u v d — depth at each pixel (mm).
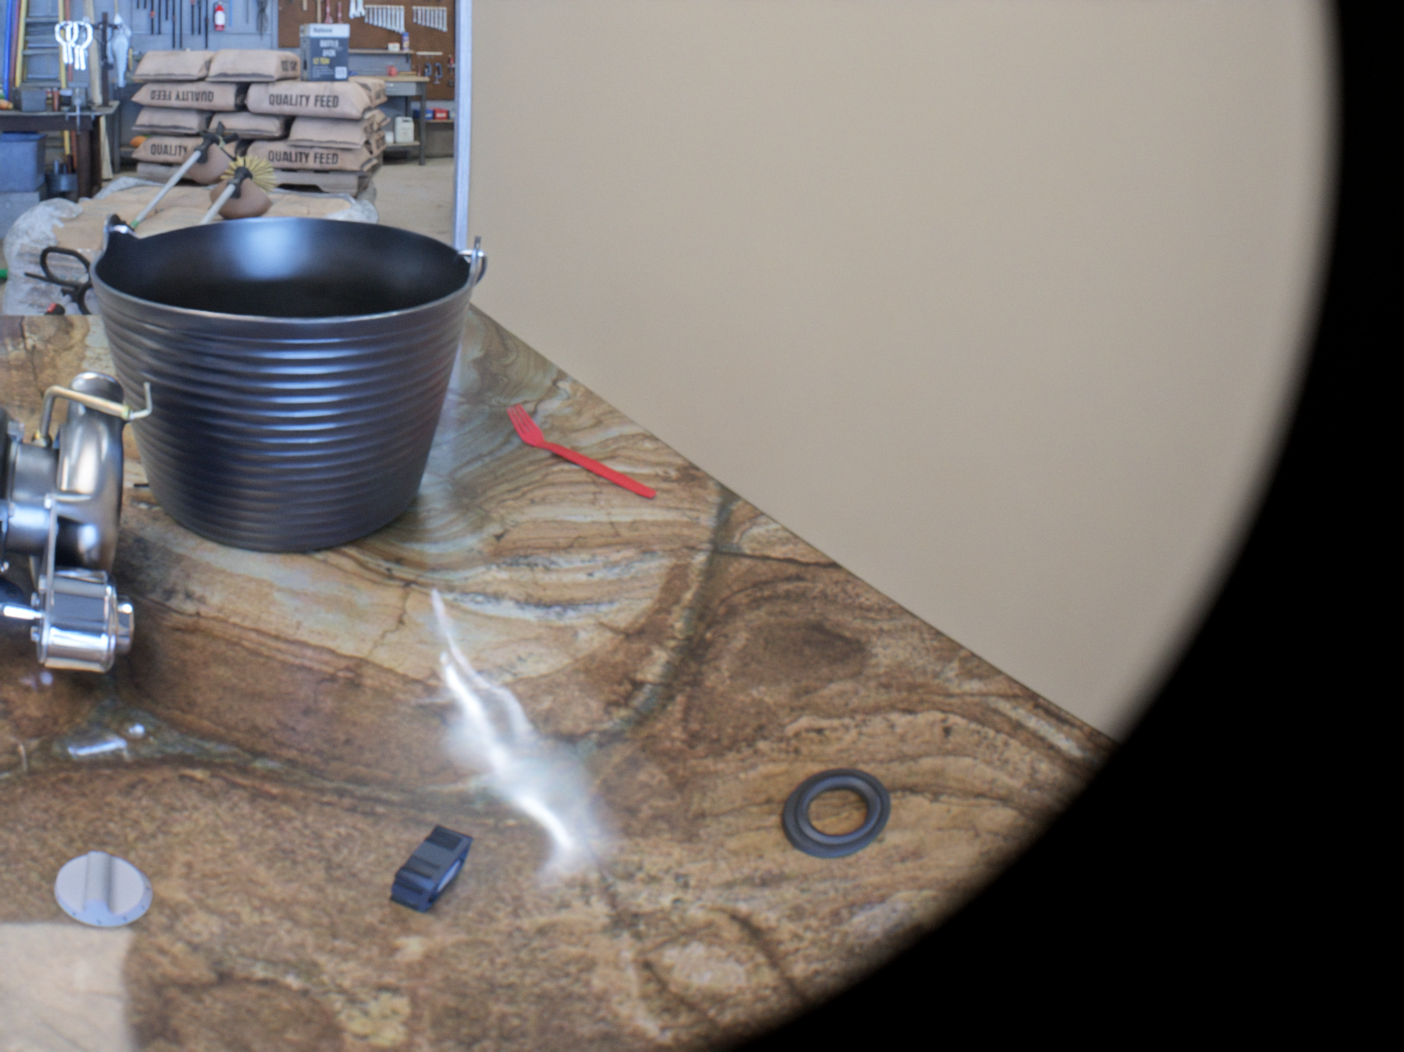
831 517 439
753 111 588
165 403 531
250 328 487
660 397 699
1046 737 138
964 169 363
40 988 127
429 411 569
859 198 463
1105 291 236
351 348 499
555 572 494
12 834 229
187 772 301
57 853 223
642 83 757
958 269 362
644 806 244
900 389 399
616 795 258
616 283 798
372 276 774
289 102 3863
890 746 213
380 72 8262
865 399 432
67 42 4863
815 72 512
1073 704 142
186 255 770
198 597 479
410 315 512
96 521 417
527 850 230
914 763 189
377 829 259
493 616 449
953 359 355
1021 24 313
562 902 188
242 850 243
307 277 800
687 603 424
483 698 363
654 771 269
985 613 257
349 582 502
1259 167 127
